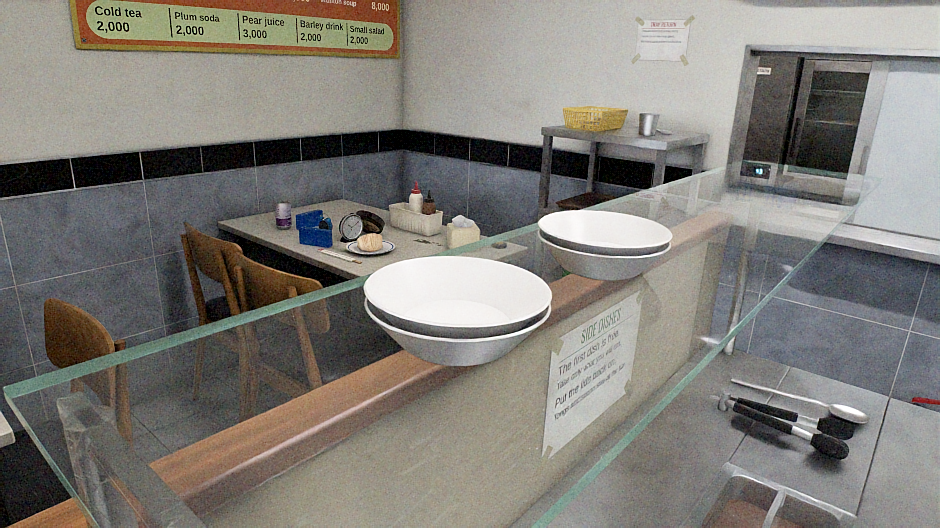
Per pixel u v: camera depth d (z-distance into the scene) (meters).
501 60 2.786
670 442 0.913
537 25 2.618
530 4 2.616
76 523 0.338
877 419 0.987
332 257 2.164
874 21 1.820
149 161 2.307
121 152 2.216
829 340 2.117
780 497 0.805
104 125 2.157
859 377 2.077
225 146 2.537
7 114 1.916
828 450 0.881
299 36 2.678
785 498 0.801
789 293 2.174
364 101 3.070
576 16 2.487
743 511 0.819
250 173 2.660
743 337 2.325
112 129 2.182
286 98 2.718
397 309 0.334
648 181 2.439
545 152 2.238
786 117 4.458
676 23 2.224
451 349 0.287
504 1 2.700
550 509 0.210
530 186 2.834
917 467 0.862
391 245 2.279
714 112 2.212
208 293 2.638
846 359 2.093
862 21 1.841
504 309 0.348
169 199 2.404
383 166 3.269
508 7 2.694
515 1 2.663
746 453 0.890
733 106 2.162
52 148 2.044
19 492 1.321
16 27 1.877
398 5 3.073
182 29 2.277
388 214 2.808
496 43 2.783
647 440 0.917
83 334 1.476
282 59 2.654
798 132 4.453
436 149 3.179
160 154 2.333
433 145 3.187
